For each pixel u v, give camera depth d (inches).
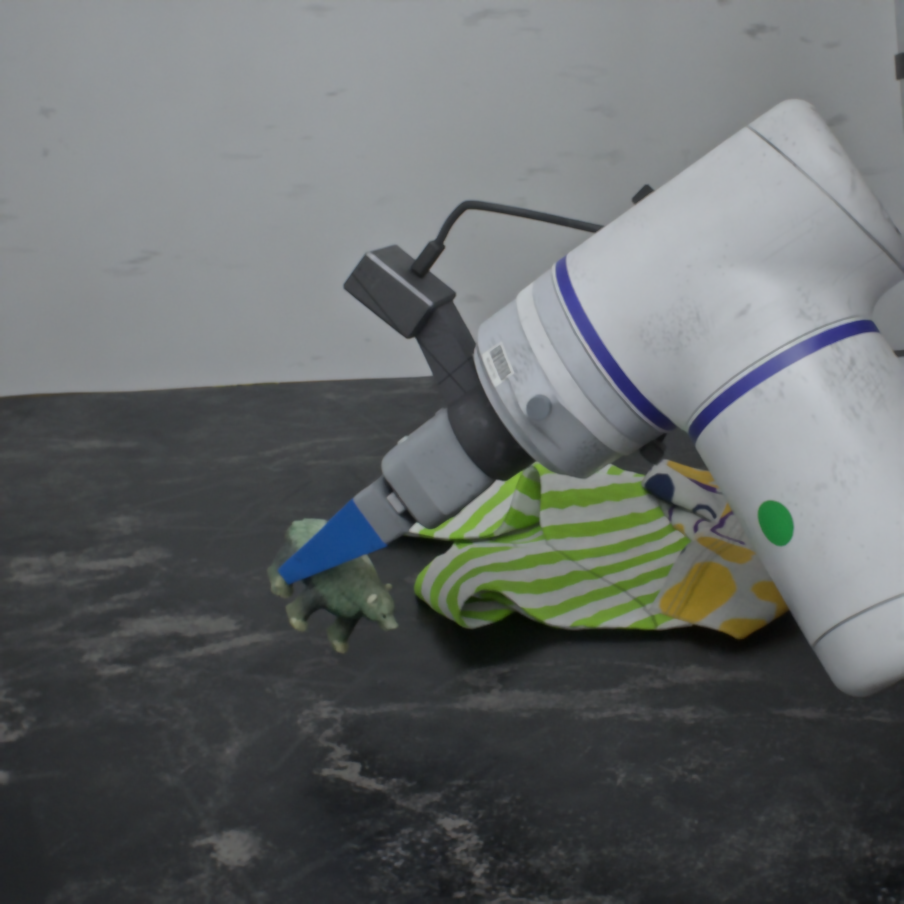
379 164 43.72
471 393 23.43
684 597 28.13
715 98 44.61
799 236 20.46
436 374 23.53
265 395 44.43
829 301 20.78
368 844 21.06
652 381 21.56
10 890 20.09
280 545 32.43
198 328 44.81
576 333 21.68
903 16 23.08
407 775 22.89
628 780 22.67
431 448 22.72
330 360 45.88
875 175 46.51
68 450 39.34
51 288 43.78
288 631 28.08
